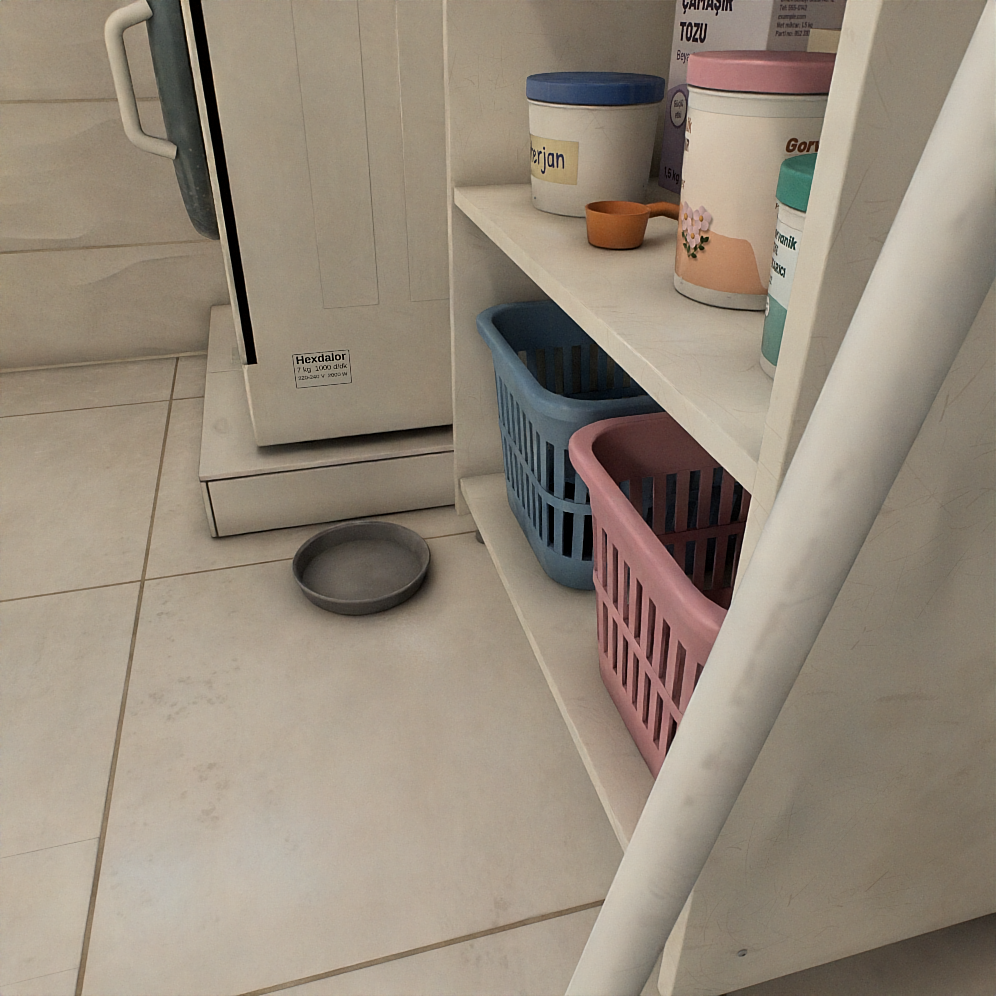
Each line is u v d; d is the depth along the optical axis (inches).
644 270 25.15
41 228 59.45
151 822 29.37
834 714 17.91
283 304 40.30
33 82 55.02
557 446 30.80
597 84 28.22
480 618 39.00
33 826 29.20
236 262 38.74
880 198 11.84
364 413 44.36
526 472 34.89
